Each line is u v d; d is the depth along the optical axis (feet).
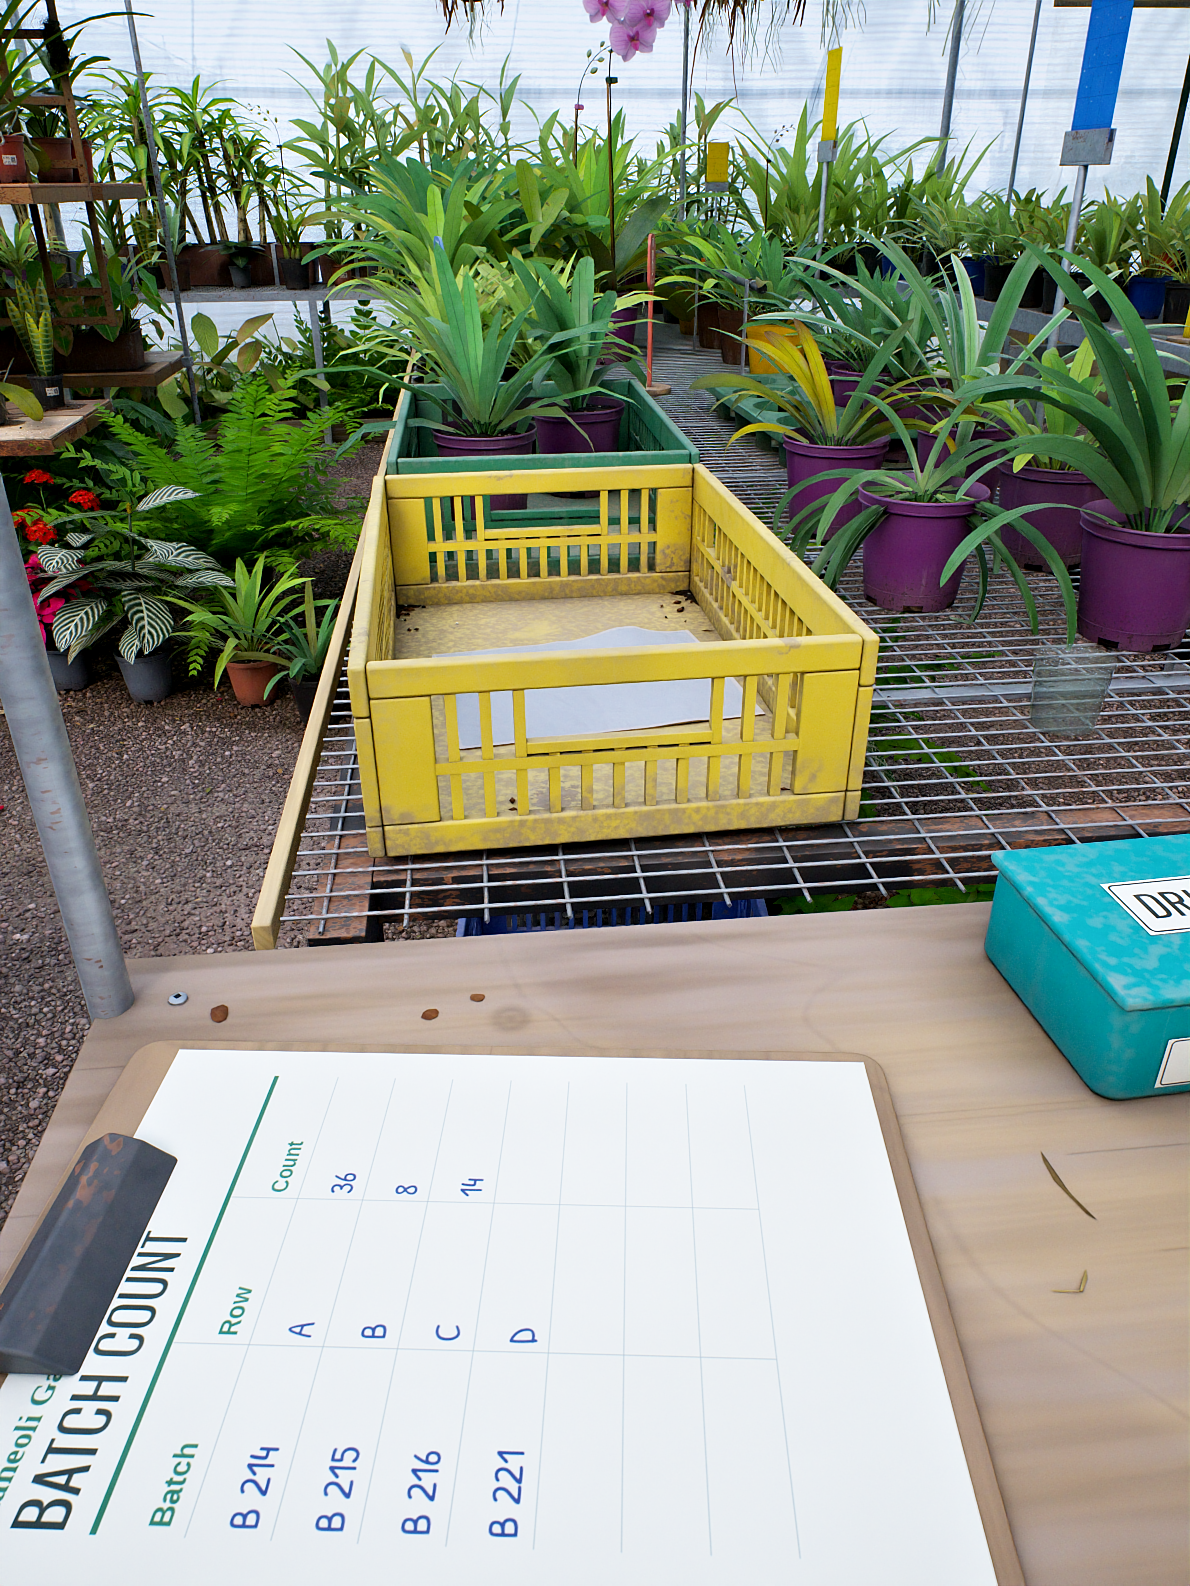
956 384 4.661
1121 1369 1.165
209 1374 1.148
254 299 17.596
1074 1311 1.225
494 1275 1.249
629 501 5.007
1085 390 3.010
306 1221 1.316
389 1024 1.649
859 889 2.535
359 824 2.596
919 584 3.710
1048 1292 1.246
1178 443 3.337
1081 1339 1.195
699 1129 1.440
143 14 9.794
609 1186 1.359
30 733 1.442
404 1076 1.528
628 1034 1.626
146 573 9.130
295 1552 0.998
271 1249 1.282
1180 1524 1.030
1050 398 2.954
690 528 3.796
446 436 4.394
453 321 4.514
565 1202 1.338
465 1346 1.173
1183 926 1.535
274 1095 1.498
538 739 2.323
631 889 2.470
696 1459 1.068
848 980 1.733
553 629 3.582
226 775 8.378
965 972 1.749
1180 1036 1.449
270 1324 1.197
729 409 6.771
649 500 4.879
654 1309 1.211
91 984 1.635
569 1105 1.479
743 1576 0.979
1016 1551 1.001
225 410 19.389
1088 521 3.392
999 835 2.515
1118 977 1.440
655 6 7.846
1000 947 1.721
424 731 2.260
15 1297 1.179
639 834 2.445
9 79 9.722
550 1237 1.294
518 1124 1.449
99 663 10.352
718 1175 1.373
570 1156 1.401
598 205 9.450
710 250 8.757
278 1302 1.221
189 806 7.964
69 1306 1.190
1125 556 3.317
